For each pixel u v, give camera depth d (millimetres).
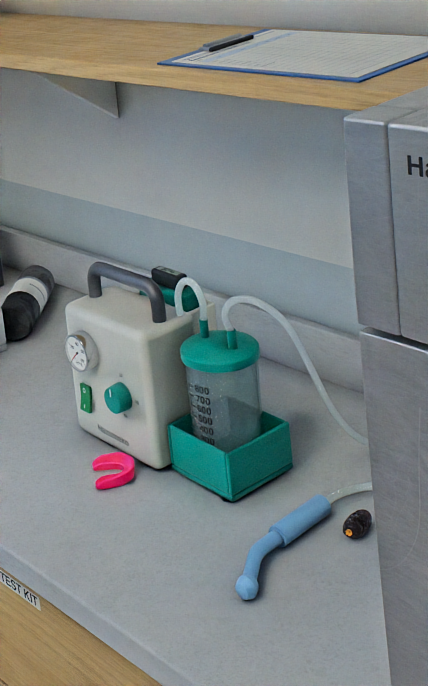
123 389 1623
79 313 1688
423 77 1342
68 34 1954
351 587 1360
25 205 2410
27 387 1932
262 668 1255
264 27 1768
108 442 1703
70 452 1716
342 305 1786
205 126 1930
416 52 1447
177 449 1602
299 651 1273
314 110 1739
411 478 973
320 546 1436
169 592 1388
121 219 2165
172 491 1585
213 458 1542
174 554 1455
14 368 2007
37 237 2386
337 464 1599
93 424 1722
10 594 1572
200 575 1410
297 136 1777
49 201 2337
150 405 1599
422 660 1014
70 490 1620
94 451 1709
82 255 2256
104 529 1523
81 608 1396
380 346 964
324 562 1406
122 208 2155
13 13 2272
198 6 1879
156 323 1605
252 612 1338
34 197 2377
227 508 1532
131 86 2055
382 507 1006
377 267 947
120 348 1620
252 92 1459
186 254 2042
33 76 2283
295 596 1355
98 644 1423
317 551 1427
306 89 1389
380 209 931
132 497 1584
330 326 1815
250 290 1936
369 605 1328
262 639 1296
